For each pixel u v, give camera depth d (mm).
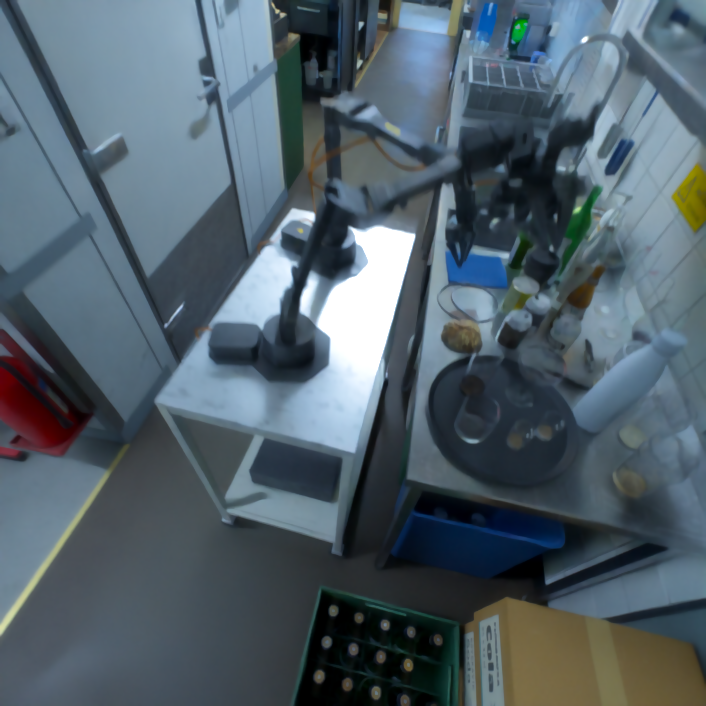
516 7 2852
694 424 920
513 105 2178
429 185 693
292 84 2976
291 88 2970
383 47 6350
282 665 1333
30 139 1108
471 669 1019
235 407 888
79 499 1618
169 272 1831
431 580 1524
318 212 728
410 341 2152
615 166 1510
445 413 948
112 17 1306
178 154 1742
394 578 1517
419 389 994
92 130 1294
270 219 2965
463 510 1643
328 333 1058
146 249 1646
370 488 1733
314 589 1474
